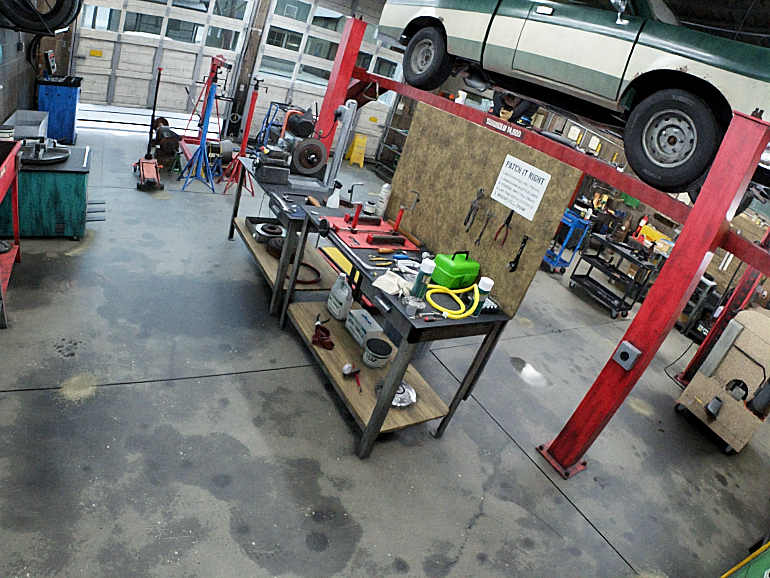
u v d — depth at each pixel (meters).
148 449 1.883
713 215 1.863
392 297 1.999
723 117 2.435
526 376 3.522
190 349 2.591
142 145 5.818
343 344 2.801
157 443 1.932
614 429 3.196
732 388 3.352
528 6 3.327
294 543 1.729
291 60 7.414
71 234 3.151
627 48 2.644
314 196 3.344
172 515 1.643
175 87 6.679
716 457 3.214
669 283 2.082
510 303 2.194
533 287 5.463
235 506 1.795
